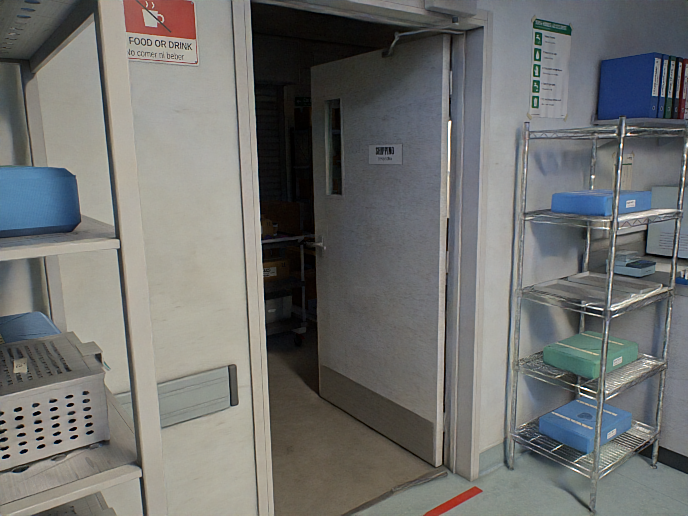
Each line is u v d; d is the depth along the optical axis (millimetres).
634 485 2567
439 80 2388
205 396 1717
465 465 2630
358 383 3182
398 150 2653
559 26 2534
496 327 2583
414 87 2516
